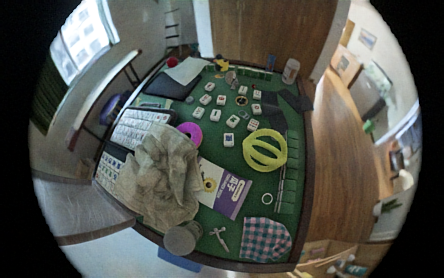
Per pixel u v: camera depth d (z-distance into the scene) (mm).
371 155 1035
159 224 268
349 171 992
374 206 623
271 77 501
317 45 1107
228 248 245
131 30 1014
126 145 354
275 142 384
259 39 1407
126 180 271
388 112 658
